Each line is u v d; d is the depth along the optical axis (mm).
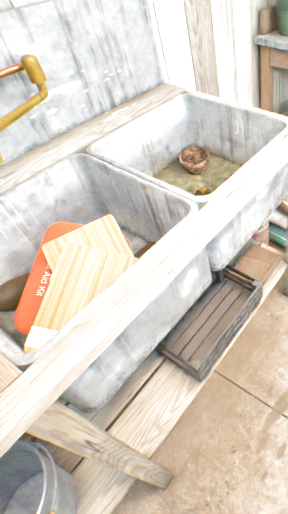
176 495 1006
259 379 1263
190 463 1067
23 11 706
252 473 1049
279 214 1619
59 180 811
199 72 1314
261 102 1756
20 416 406
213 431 1135
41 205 794
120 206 891
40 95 726
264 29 1513
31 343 614
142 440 904
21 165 790
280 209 1581
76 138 877
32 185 756
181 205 712
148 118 982
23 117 790
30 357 460
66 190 838
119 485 830
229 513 977
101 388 617
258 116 978
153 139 1032
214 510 982
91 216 937
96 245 709
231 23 1363
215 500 999
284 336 1389
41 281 682
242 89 1617
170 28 1110
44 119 835
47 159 807
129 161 982
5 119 616
